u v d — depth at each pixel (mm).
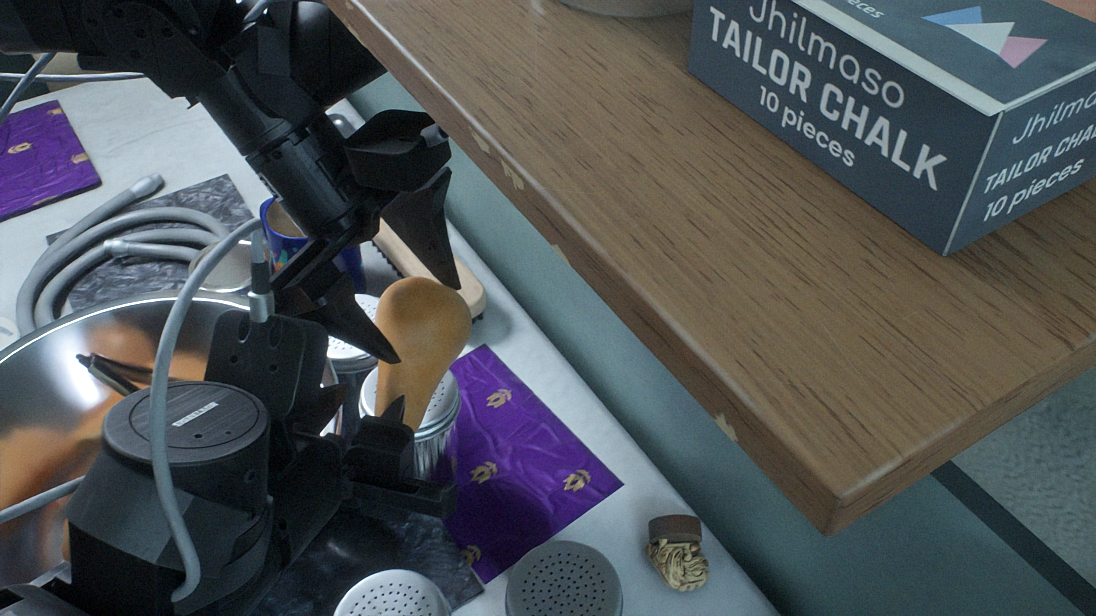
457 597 676
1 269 934
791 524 621
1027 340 210
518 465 758
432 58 299
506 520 723
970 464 444
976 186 214
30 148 1062
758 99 266
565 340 851
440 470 698
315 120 545
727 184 252
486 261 958
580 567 607
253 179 1030
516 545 707
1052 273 225
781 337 212
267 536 396
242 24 502
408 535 712
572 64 295
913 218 233
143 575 346
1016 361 206
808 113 250
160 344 309
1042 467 405
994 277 225
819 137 250
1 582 635
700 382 215
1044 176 231
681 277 227
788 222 240
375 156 502
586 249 240
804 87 247
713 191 250
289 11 497
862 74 228
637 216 243
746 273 227
